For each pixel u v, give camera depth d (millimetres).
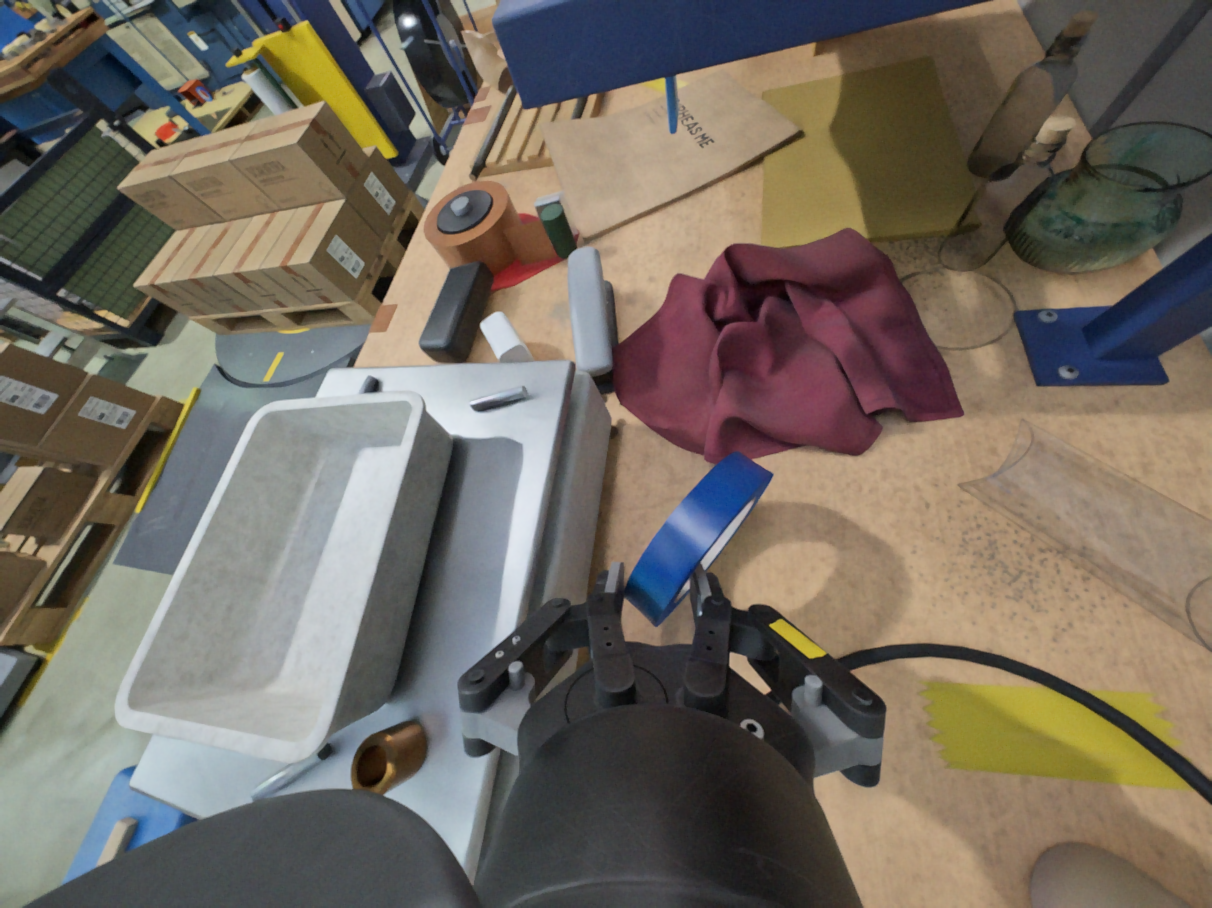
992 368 284
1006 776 201
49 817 1301
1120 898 158
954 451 268
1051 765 198
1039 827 191
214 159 1586
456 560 212
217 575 210
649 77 151
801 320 316
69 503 1678
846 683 114
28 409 1564
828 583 255
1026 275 306
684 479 307
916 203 349
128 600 1608
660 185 450
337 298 1695
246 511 224
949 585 239
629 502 310
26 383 1562
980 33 429
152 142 3748
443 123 2646
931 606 237
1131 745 194
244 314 1902
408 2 1802
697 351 342
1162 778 187
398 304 489
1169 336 238
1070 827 189
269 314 1874
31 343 2870
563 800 63
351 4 3639
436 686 188
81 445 1682
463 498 227
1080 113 359
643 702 110
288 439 248
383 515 181
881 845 202
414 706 187
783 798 65
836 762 103
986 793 200
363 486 245
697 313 331
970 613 231
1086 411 258
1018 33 415
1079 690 200
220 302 1840
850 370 278
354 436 257
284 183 1613
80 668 1525
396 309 486
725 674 110
